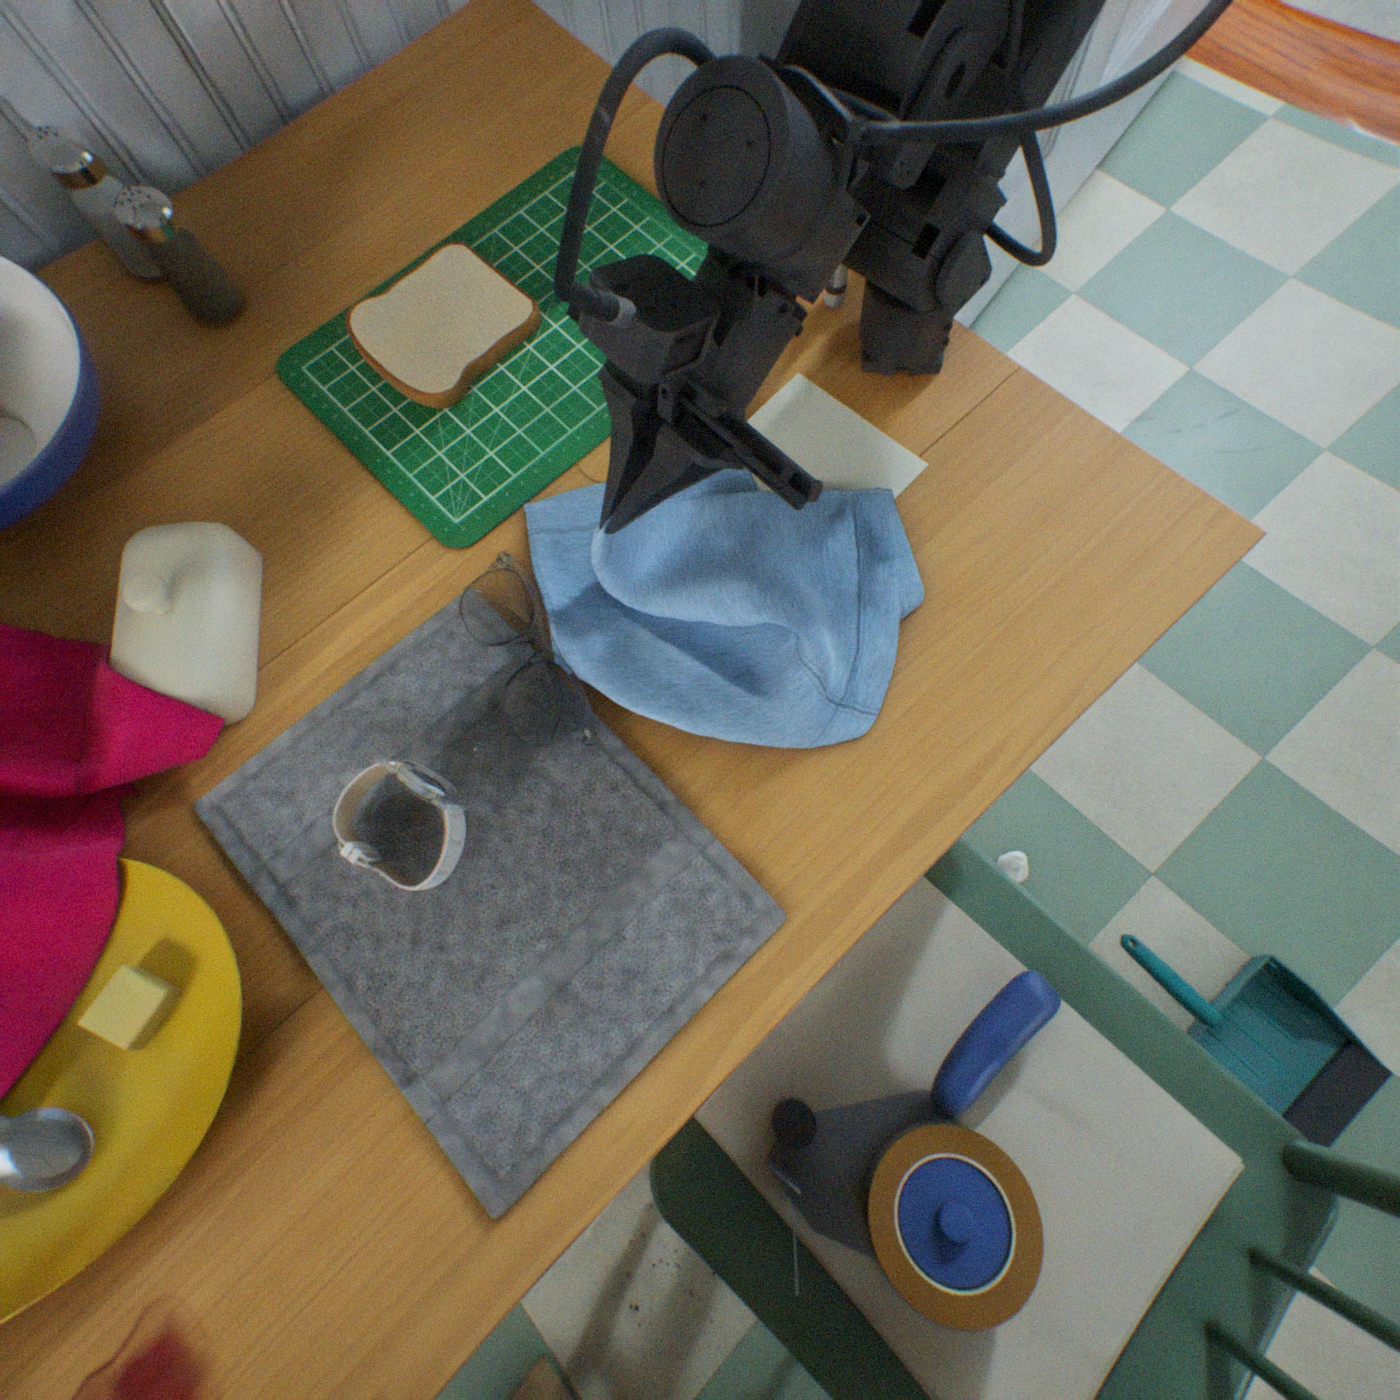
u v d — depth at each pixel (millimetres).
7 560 639
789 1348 705
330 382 675
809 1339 704
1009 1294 640
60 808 566
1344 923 1210
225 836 555
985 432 626
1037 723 551
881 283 557
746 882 524
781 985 506
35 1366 475
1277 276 1576
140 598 547
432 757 564
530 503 623
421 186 742
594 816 544
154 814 567
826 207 407
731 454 486
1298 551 1398
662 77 1032
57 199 732
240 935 537
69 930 531
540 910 526
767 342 459
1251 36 1748
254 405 675
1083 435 620
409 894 535
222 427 669
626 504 512
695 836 535
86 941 532
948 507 608
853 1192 714
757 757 554
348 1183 487
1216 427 1484
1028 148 468
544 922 523
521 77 777
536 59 783
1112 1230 698
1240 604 1374
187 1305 475
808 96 392
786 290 459
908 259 532
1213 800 1274
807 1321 708
